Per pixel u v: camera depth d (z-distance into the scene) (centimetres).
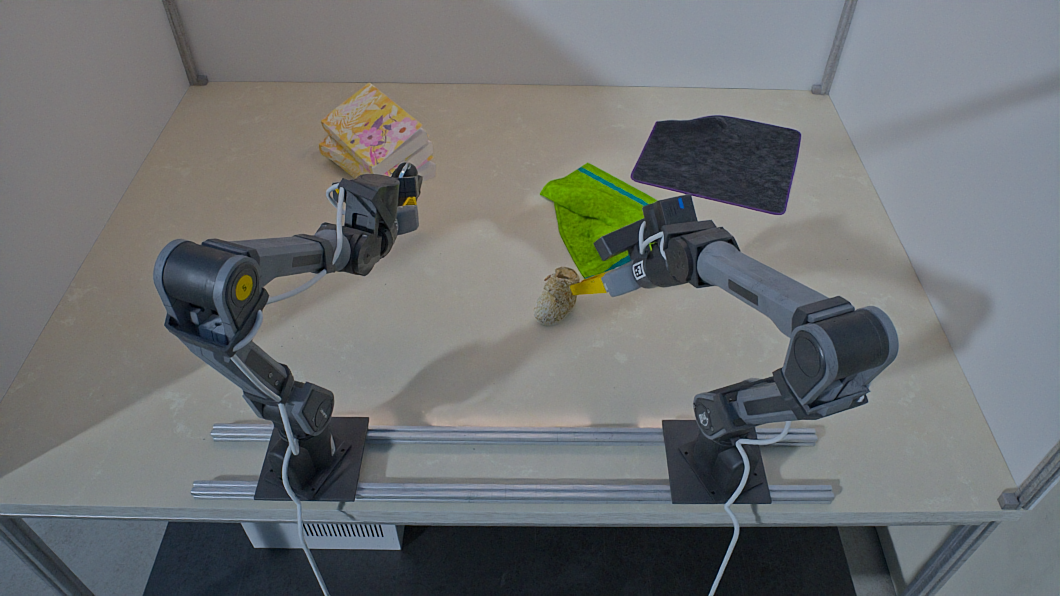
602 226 143.6
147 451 112.1
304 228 147.5
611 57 180.9
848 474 112.0
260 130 170.3
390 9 172.1
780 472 112.1
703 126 173.2
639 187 158.6
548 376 123.7
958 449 115.3
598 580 164.8
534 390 121.7
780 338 130.4
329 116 157.2
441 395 120.6
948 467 113.1
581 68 182.9
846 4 170.7
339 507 106.7
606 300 135.8
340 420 113.7
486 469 111.5
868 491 110.1
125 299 133.5
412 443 113.9
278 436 111.5
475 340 128.7
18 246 121.5
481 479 110.3
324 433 103.8
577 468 111.9
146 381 121.1
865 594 187.2
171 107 173.7
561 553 169.0
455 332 129.8
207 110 175.6
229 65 181.5
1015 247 112.3
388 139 150.3
